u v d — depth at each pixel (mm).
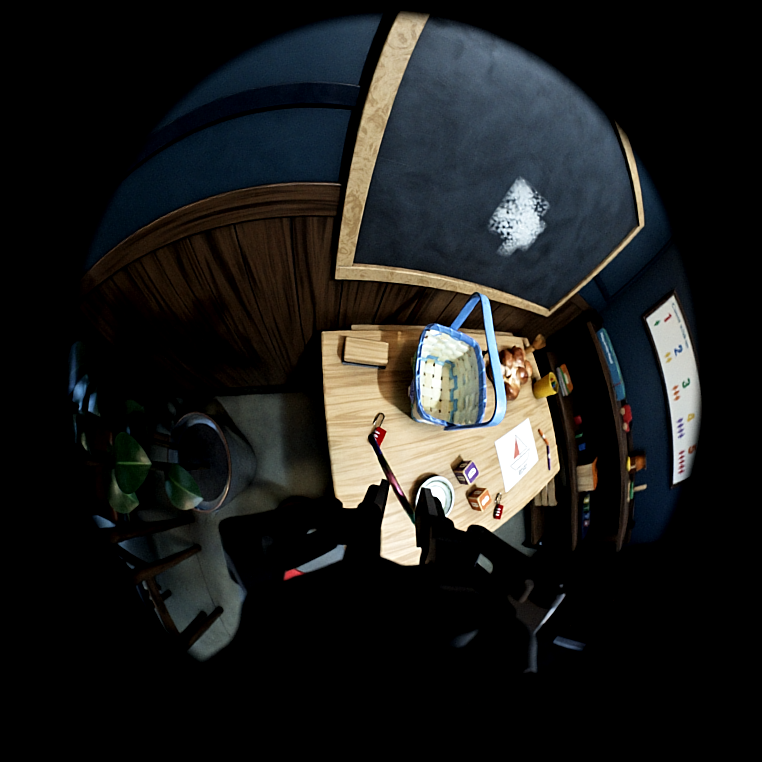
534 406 573
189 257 185
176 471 207
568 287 425
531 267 357
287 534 52
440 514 93
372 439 123
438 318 542
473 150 147
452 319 557
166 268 169
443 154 158
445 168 177
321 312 429
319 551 65
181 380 509
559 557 618
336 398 398
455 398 441
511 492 429
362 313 465
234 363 524
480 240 295
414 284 377
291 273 309
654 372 282
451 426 323
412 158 165
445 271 365
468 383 414
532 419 548
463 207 234
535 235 270
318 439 825
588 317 574
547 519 852
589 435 713
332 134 129
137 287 145
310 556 61
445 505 364
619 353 523
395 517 341
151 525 202
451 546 54
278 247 253
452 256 330
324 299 394
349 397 406
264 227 213
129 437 91
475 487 409
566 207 189
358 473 356
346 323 488
